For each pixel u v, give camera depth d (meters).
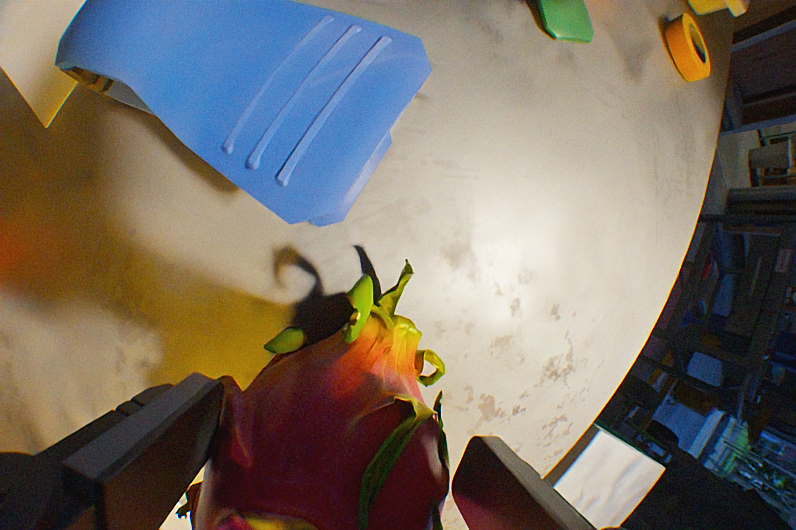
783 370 1.660
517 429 0.125
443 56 0.092
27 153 0.055
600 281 0.125
